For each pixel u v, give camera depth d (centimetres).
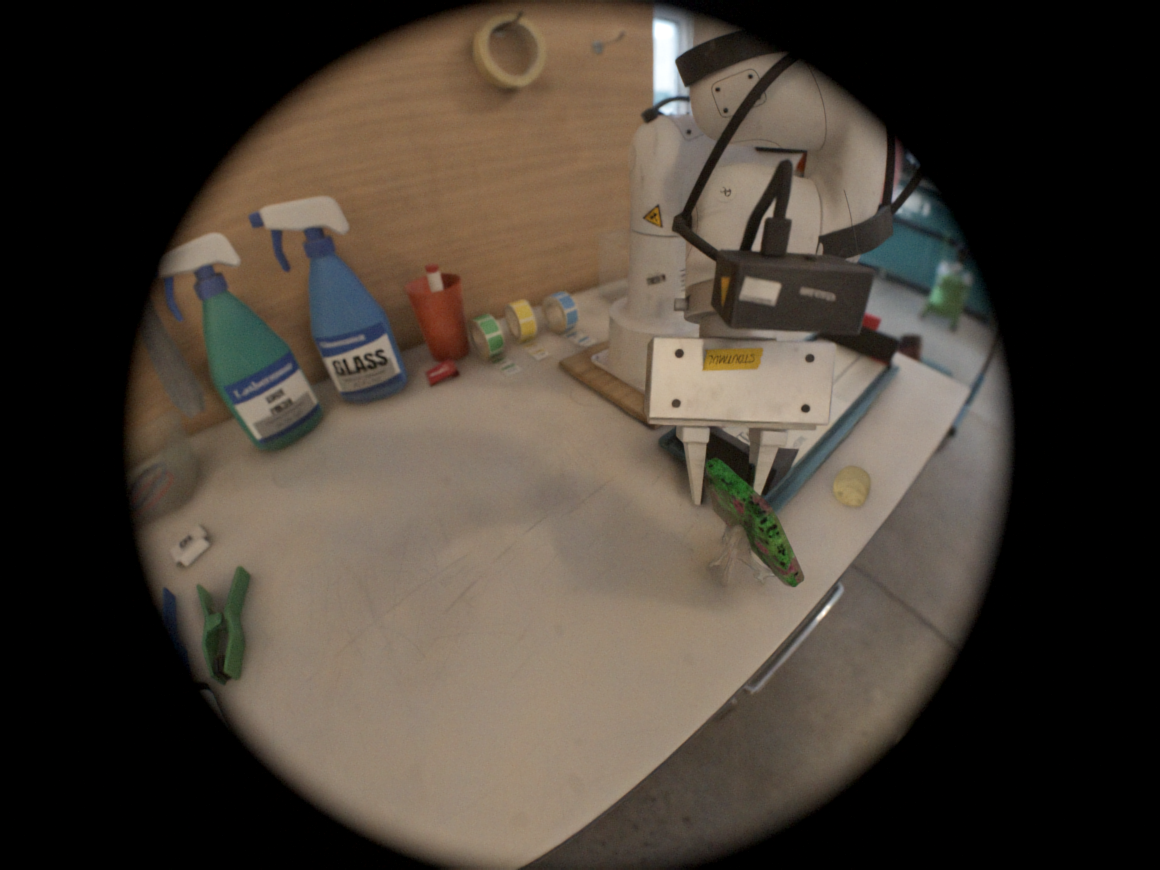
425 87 43.8
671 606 28.8
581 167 62.4
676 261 40.1
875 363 49.6
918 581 111.3
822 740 83.2
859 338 50.6
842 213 21.4
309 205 36.2
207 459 44.4
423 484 39.5
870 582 113.5
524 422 46.2
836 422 41.1
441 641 27.6
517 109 51.7
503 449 42.9
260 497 39.1
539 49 45.2
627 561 31.8
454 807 19.8
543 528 34.7
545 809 19.7
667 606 28.8
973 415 169.8
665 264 40.3
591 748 22.1
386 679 25.6
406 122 45.1
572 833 18.7
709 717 23.0
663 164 34.1
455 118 48.0
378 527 35.7
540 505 36.7
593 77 54.6
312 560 33.1
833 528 32.7
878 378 47.8
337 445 45.0
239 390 38.3
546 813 19.6
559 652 26.7
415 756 21.9
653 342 26.2
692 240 22.2
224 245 33.0
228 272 42.3
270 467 42.7
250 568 32.5
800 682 94.7
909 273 284.5
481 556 32.9
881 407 44.9
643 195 36.9
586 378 51.0
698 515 34.9
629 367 47.9
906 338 100.8
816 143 20.5
